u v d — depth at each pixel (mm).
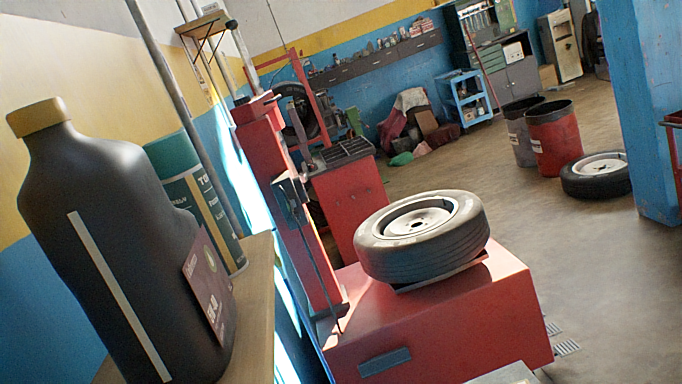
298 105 5445
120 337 431
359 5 6823
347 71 6728
